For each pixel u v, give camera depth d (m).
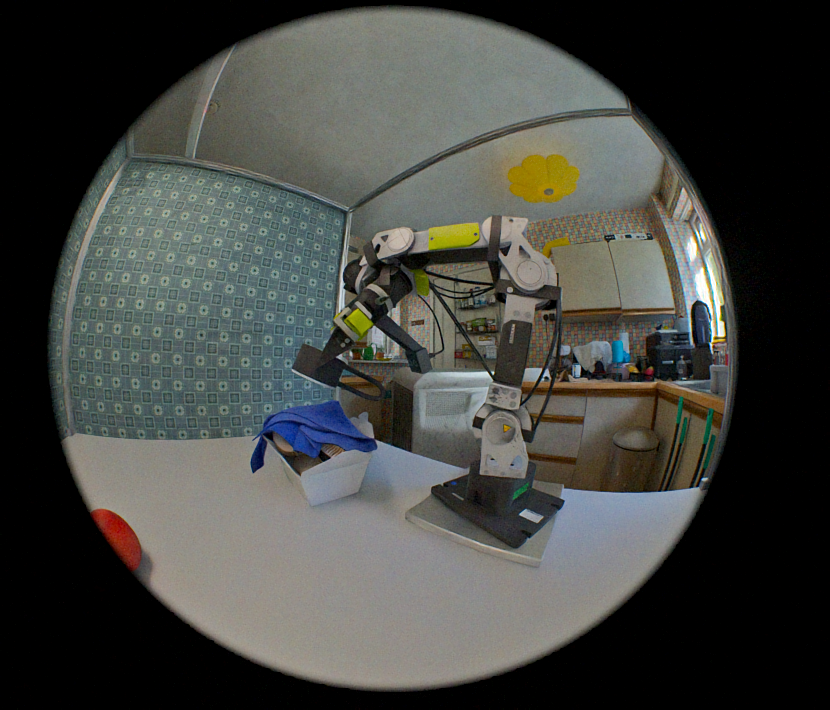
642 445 0.527
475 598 0.111
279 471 0.373
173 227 0.354
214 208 0.436
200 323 0.448
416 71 0.500
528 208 1.574
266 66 0.319
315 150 1.082
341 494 0.314
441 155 0.472
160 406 0.352
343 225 0.779
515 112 0.652
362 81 0.568
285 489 0.313
